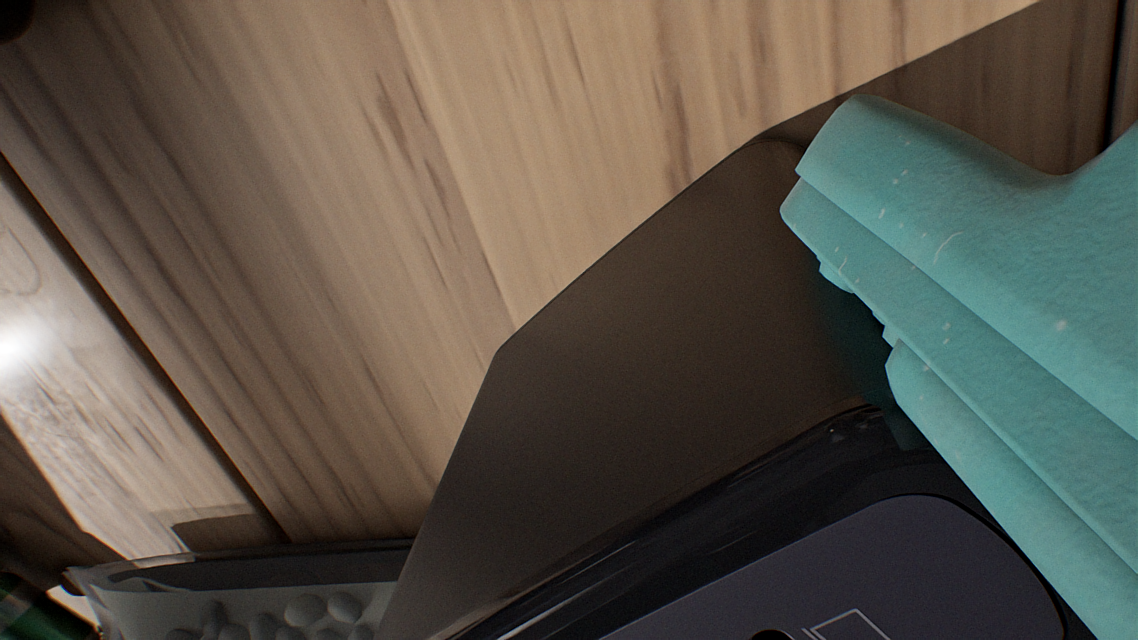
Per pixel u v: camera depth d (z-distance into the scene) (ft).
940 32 0.264
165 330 0.367
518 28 0.273
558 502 0.171
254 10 0.276
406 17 0.274
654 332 0.205
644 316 0.220
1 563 0.467
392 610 0.206
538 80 0.284
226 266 0.343
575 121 0.292
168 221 0.331
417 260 0.334
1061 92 0.273
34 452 0.425
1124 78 0.270
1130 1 0.257
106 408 0.401
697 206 0.265
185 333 0.367
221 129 0.304
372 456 0.408
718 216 0.240
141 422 0.405
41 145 0.314
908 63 0.271
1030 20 0.260
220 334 0.366
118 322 0.368
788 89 0.279
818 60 0.272
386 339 0.361
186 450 0.416
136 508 0.448
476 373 0.369
